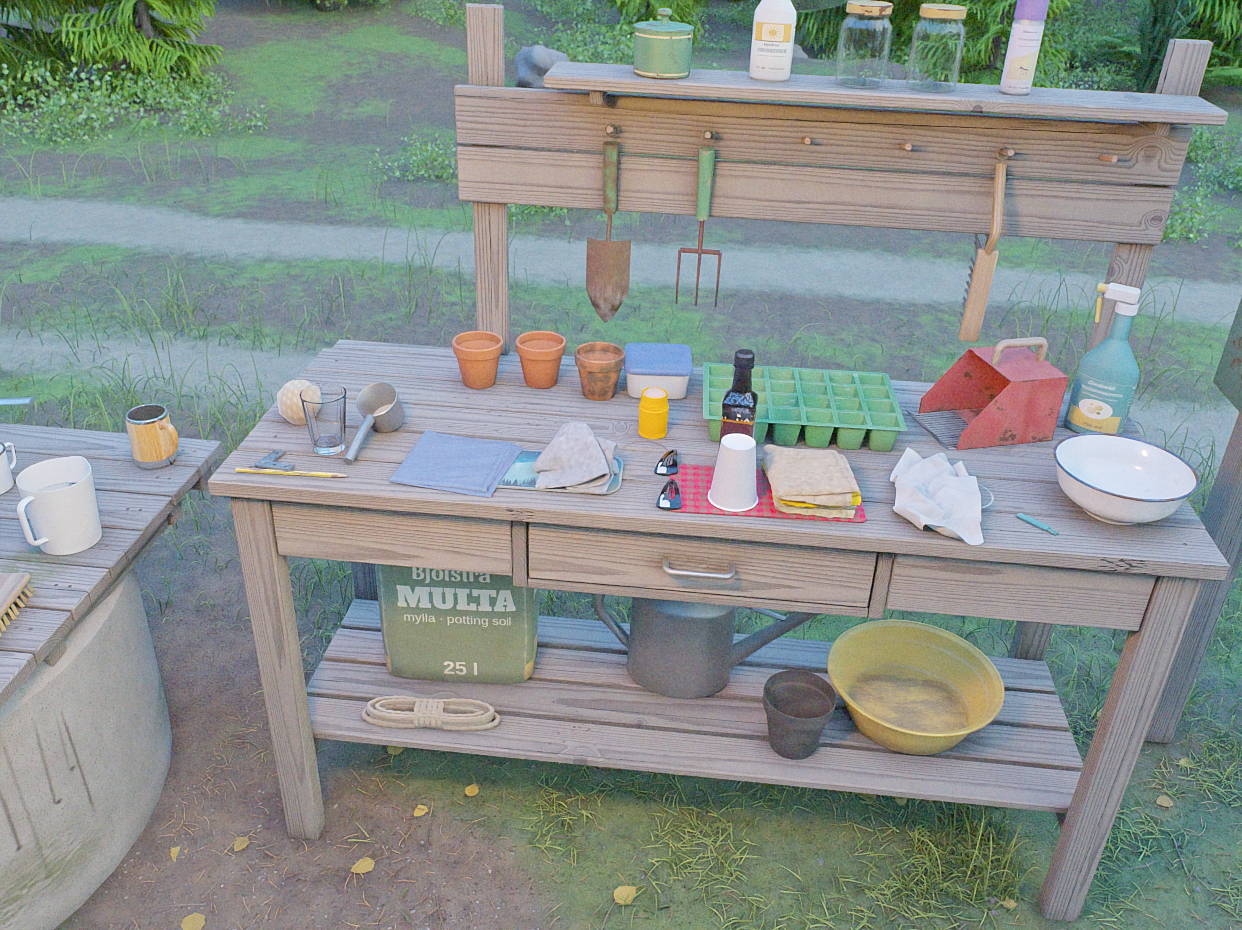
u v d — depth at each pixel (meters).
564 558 1.699
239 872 2.014
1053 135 1.779
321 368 2.023
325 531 1.723
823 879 2.043
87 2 7.556
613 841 2.103
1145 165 1.788
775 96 1.688
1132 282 1.907
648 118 1.832
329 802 2.167
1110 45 10.285
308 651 2.562
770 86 1.690
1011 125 1.778
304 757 1.971
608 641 2.267
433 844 2.082
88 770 1.888
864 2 1.668
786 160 1.843
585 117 1.842
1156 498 1.675
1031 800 1.924
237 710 2.381
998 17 6.627
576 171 1.889
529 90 1.831
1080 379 1.863
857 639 2.168
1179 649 2.260
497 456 1.740
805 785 1.952
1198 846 2.144
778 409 1.833
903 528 1.611
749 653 2.117
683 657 2.068
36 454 2.213
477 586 2.019
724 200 1.888
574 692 2.127
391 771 2.246
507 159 1.891
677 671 2.086
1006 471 1.772
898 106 1.677
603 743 2.010
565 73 1.726
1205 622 2.221
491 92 1.837
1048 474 1.768
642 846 2.093
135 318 4.221
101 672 1.893
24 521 1.832
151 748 2.117
